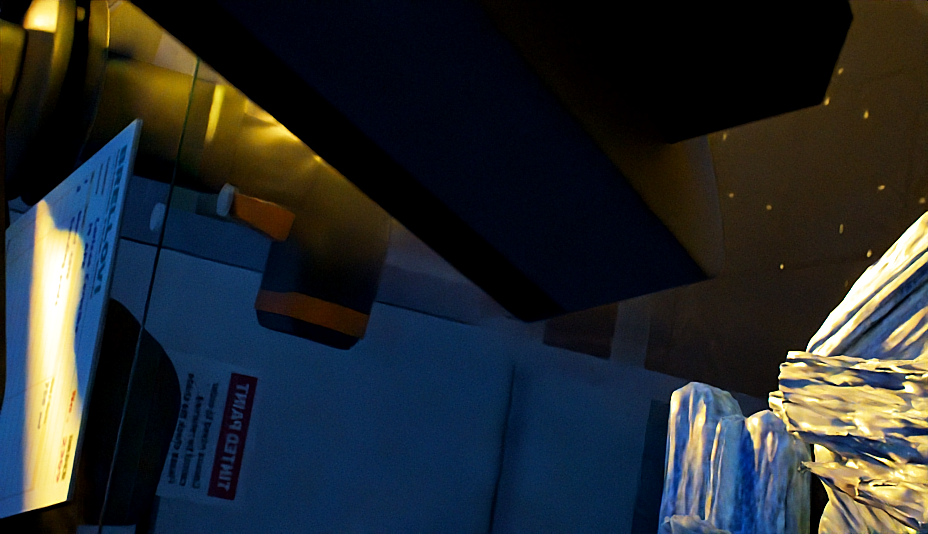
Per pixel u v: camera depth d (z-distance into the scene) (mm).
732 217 316
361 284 464
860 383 229
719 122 57
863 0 297
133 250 676
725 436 260
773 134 311
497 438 376
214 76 635
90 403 678
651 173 54
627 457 328
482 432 382
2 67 817
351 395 452
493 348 387
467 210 51
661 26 50
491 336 390
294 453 477
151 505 579
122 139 687
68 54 800
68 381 671
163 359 607
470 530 376
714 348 311
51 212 770
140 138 708
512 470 366
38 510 710
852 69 295
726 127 57
